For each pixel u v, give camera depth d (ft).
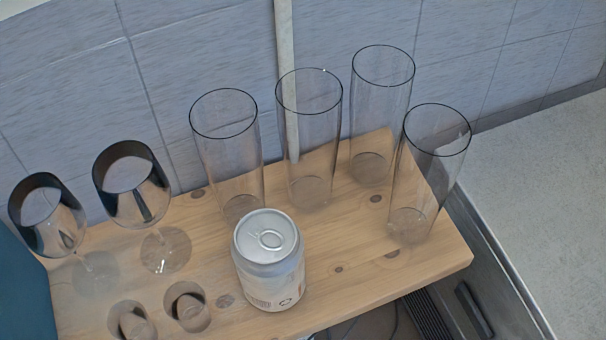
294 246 1.386
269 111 1.812
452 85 2.128
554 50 2.227
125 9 1.246
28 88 1.290
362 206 1.900
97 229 1.854
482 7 1.792
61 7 1.148
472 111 2.366
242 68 1.598
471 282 2.279
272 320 1.645
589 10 2.069
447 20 1.782
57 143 1.502
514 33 1.998
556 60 2.307
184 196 1.939
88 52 1.298
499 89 2.307
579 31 2.180
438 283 2.672
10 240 1.452
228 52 1.521
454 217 2.256
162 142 1.712
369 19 1.638
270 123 1.866
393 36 1.748
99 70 1.364
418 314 3.138
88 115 1.475
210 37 1.447
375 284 1.715
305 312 1.661
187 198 1.933
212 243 1.818
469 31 1.880
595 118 2.353
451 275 2.477
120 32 1.297
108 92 1.442
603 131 2.300
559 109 2.386
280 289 1.471
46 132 1.446
